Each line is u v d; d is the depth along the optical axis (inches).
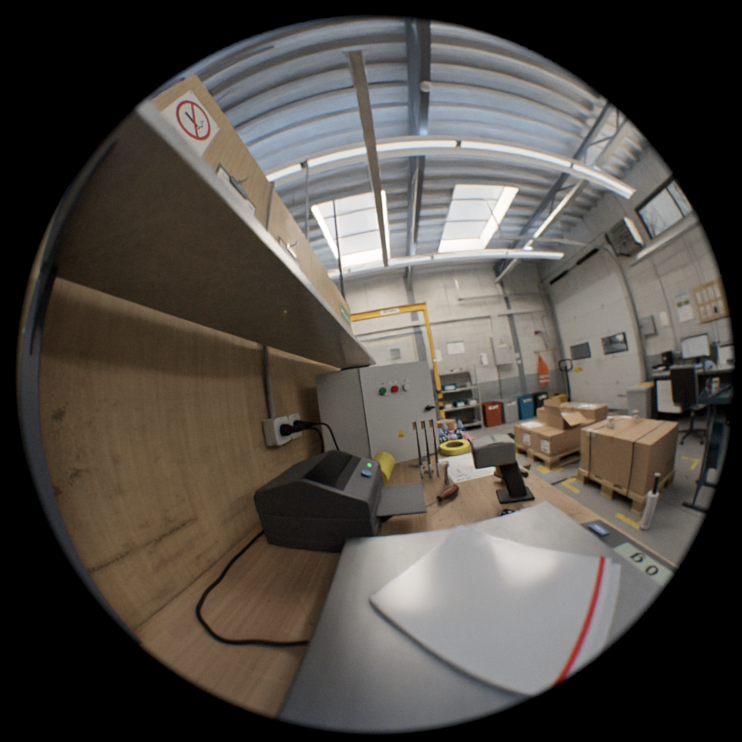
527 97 26.99
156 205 3.58
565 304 150.51
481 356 182.95
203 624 4.12
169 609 4.01
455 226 142.34
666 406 47.84
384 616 5.20
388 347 168.34
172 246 5.73
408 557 8.70
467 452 29.87
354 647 3.74
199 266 7.68
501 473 15.92
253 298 12.33
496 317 181.29
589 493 43.86
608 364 110.84
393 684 2.07
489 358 182.14
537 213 100.86
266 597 7.74
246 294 11.61
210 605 5.83
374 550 9.62
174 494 9.59
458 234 152.69
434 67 23.88
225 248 7.24
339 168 75.96
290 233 35.19
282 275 10.61
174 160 2.51
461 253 126.79
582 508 10.03
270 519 13.16
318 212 111.19
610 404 110.66
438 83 32.15
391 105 44.19
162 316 10.84
